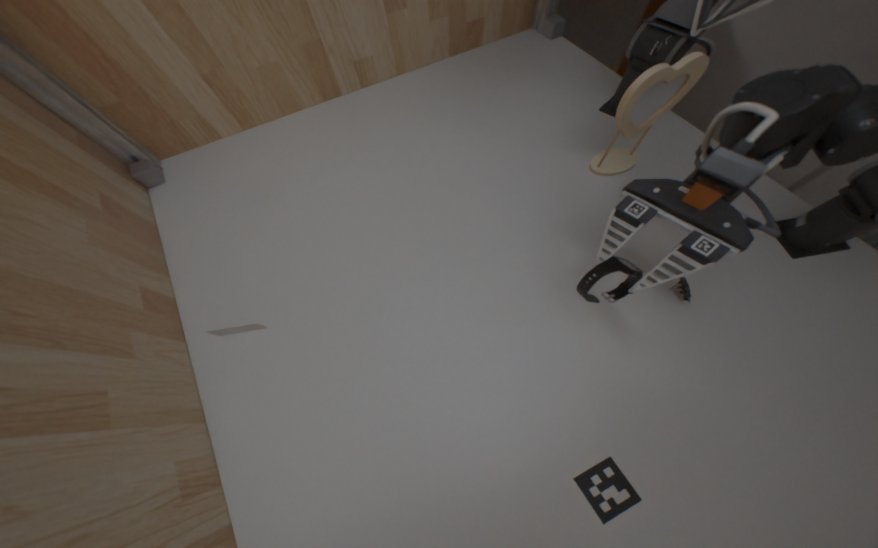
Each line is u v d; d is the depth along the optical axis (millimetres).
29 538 222
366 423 417
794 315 450
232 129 666
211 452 409
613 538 353
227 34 534
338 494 384
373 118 674
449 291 493
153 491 316
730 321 451
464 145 626
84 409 300
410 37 675
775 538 346
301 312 490
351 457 401
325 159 629
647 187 344
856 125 275
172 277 529
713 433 392
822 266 479
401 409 422
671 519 358
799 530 348
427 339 462
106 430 307
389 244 535
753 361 426
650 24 511
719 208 316
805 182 1389
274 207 583
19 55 431
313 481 392
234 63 572
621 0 1625
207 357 466
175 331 471
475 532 362
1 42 413
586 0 1783
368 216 563
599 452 390
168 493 329
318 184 601
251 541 369
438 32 694
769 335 440
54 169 429
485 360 444
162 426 365
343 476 392
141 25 480
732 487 368
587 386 423
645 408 408
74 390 301
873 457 373
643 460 384
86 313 356
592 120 638
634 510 363
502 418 411
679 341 442
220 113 630
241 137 669
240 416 429
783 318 449
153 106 571
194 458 381
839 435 385
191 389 437
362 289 502
